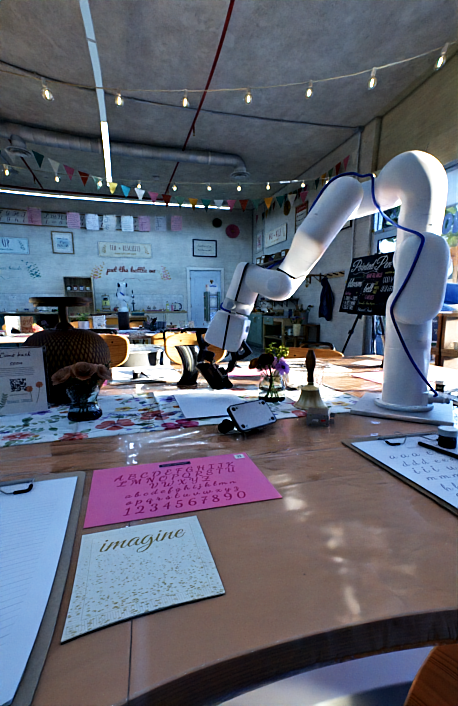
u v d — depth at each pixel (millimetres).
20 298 8725
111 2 3589
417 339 854
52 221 8649
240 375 1380
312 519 458
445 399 865
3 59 4350
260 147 6023
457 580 370
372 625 322
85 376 833
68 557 392
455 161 4107
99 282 9113
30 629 317
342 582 358
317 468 597
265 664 299
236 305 934
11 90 4781
